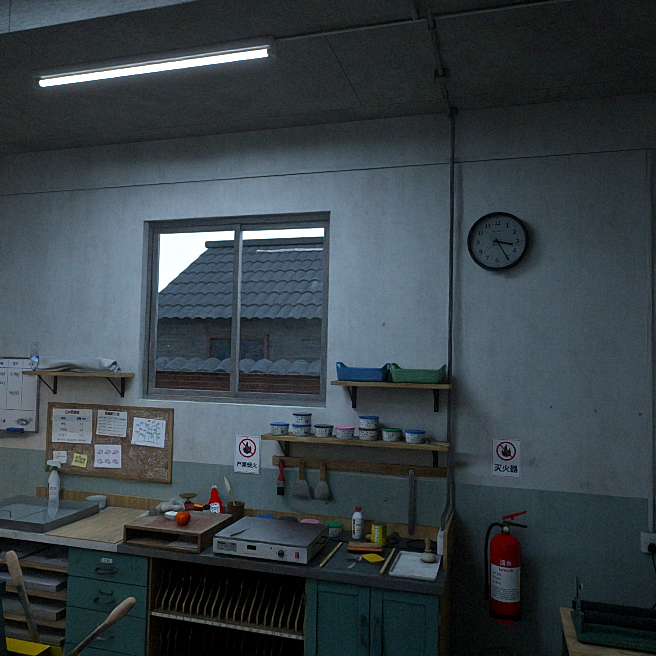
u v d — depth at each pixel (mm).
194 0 1801
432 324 3091
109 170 3713
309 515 3208
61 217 3798
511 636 2902
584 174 2917
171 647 2859
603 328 2856
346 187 3263
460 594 2981
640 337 2809
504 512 2941
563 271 2921
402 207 3168
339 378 3028
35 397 3765
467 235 3063
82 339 3704
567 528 2856
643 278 2818
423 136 3156
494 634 2925
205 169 3519
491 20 2279
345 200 3261
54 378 3741
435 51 2451
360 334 3198
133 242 3635
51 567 3017
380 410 3145
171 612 2814
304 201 3330
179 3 1816
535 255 2963
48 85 2765
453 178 3056
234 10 1845
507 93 2893
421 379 2902
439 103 3021
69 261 3763
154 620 2862
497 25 2312
